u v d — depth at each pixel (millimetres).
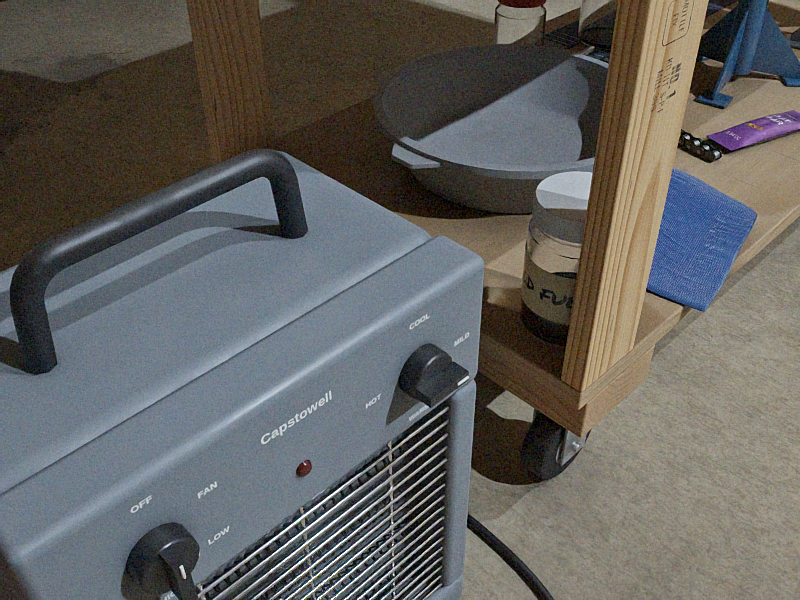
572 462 734
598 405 612
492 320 638
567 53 862
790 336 857
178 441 324
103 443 324
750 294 911
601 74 842
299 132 873
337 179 799
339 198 458
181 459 322
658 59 438
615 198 478
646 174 491
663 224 700
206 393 344
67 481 310
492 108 881
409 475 471
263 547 398
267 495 373
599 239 500
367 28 1511
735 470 724
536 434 679
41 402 341
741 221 702
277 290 396
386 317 381
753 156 825
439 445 493
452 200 758
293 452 372
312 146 850
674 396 794
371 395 397
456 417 471
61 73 1382
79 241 339
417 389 400
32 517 297
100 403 340
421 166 702
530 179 686
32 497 304
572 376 575
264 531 384
